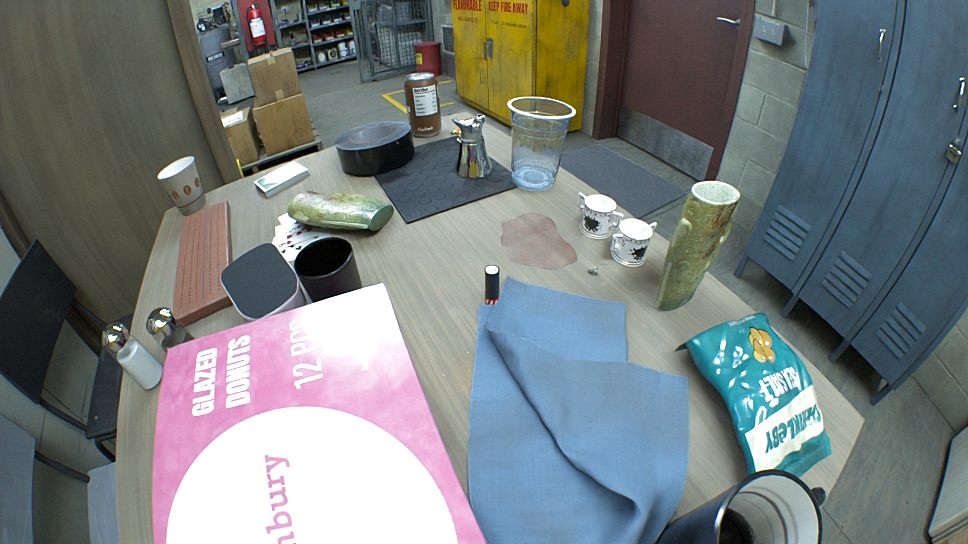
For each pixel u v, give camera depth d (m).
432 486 0.183
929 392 0.654
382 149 0.571
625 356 0.309
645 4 1.739
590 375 0.303
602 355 0.317
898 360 0.646
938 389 0.603
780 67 1.109
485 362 0.323
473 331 0.352
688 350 0.313
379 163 0.583
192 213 0.562
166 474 0.171
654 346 0.322
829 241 0.897
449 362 0.327
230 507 0.163
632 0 1.803
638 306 0.361
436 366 0.324
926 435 0.548
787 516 0.131
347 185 0.582
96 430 0.493
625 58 2.083
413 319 0.367
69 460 0.447
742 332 0.269
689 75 1.723
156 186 0.706
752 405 0.223
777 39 1.025
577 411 0.277
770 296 1.270
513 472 0.246
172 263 0.458
